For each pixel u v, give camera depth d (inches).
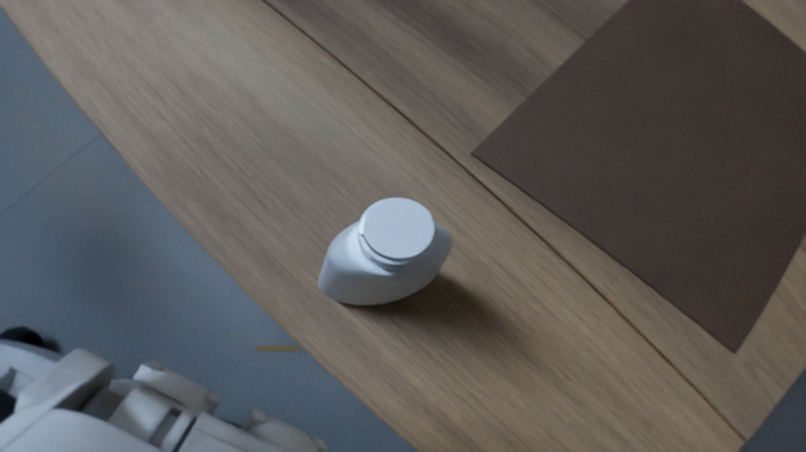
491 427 11.99
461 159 13.41
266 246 12.51
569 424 12.15
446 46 14.14
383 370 12.10
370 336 12.25
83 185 47.83
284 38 13.80
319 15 14.06
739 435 12.51
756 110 14.58
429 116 13.60
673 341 12.82
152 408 2.06
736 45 15.13
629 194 13.46
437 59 14.02
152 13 13.71
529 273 12.90
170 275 46.75
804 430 14.93
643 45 14.65
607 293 12.96
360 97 13.57
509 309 12.66
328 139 13.23
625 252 13.08
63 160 48.19
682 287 13.02
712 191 13.73
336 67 13.71
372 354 12.16
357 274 8.33
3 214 46.38
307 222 12.72
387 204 7.43
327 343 12.13
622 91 14.17
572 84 14.06
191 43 13.56
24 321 44.34
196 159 12.84
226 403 44.67
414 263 7.80
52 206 47.07
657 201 13.49
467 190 13.24
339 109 13.44
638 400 12.41
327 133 13.27
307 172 13.00
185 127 13.00
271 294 12.27
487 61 14.14
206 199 12.63
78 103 12.92
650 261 13.09
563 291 12.87
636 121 13.99
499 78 14.05
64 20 13.46
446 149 13.45
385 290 9.71
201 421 2.10
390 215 7.40
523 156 13.42
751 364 12.86
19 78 49.76
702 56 14.82
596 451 12.04
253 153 12.99
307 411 45.16
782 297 13.39
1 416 24.89
